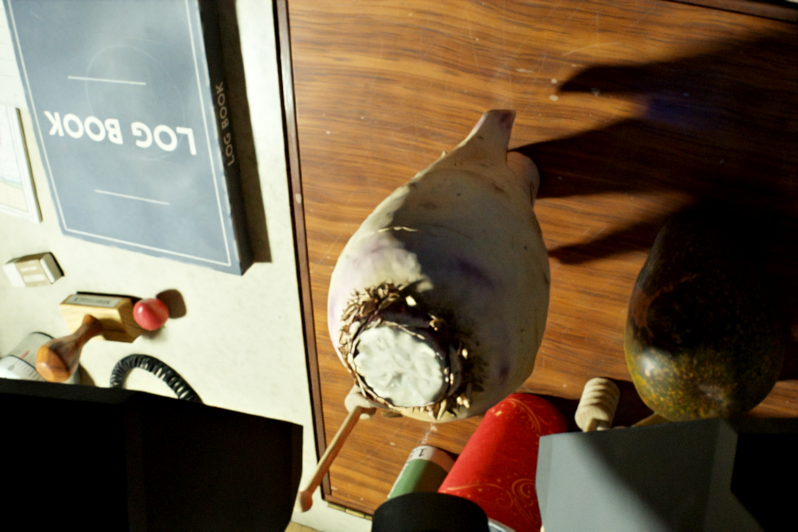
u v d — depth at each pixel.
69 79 0.478
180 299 0.569
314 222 0.484
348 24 0.407
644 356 0.345
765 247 0.382
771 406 0.428
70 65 0.472
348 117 0.437
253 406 0.601
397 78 0.413
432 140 0.425
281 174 0.475
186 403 0.100
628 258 0.416
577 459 0.131
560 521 0.137
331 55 0.420
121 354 0.634
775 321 0.333
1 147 0.556
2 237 0.619
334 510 0.633
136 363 0.628
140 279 0.575
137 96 0.464
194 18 0.420
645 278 0.362
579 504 0.128
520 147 0.407
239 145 0.476
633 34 0.354
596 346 0.453
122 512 0.083
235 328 0.562
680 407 0.340
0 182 0.577
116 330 0.585
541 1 0.363
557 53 0.374
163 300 0.577
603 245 0.418
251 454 0.124
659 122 0.371
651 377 0.343
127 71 0.457
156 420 0.092
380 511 0.067
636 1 0.346
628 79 0.366
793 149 0.351
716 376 0.328
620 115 0.377
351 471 0.597
